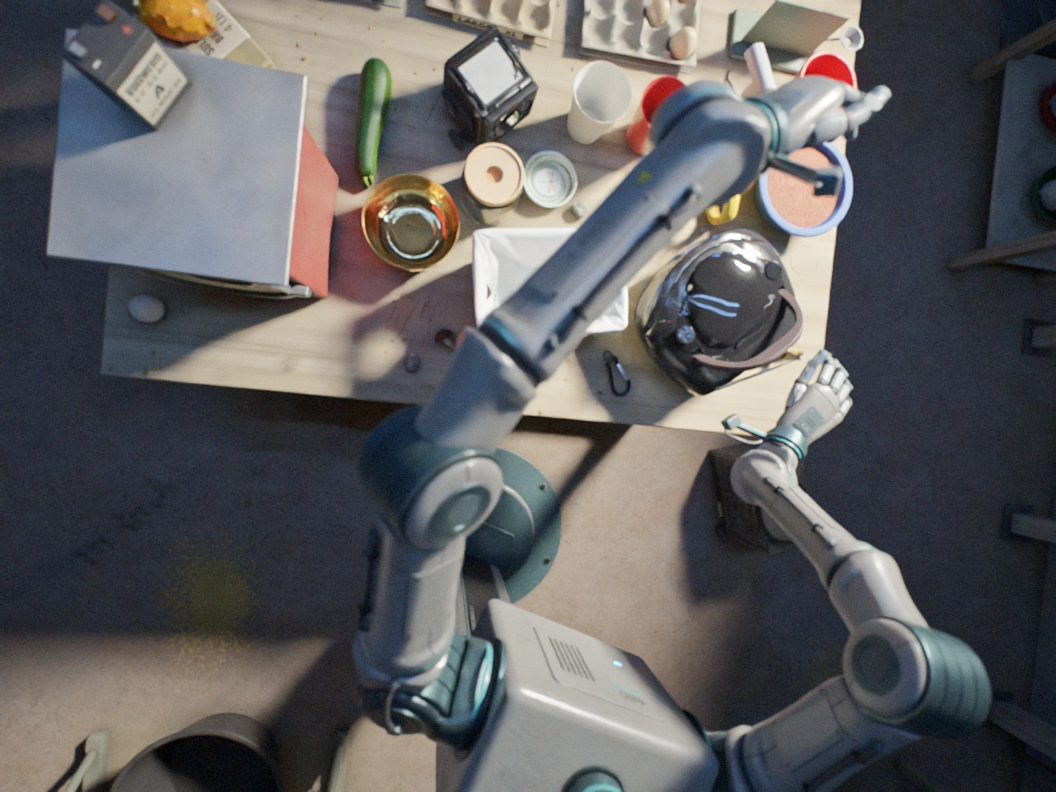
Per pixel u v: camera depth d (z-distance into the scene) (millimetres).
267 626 1704
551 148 977
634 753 567
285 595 1711
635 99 1003
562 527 1869
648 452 1918
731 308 911
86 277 1585
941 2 2079
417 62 930
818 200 1001
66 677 1606
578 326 407
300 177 727
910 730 518
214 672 1680
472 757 549
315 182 790
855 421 2066
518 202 969
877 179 2052
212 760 1680
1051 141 2000
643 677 730
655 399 1027
